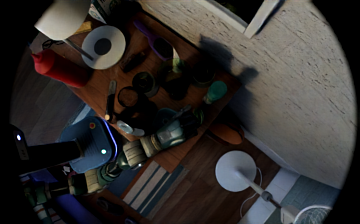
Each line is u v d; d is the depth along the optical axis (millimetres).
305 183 1015
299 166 973
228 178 1323
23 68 1430
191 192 1352
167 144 472
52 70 403
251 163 1337
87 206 1348
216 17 385
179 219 1339
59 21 293
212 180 1357
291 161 1012
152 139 470
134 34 587
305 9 212
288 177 1196
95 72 579
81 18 320
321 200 801
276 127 725
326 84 311
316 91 356
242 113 899
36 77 1421
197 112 509
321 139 510
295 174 1149
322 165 685
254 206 1307
